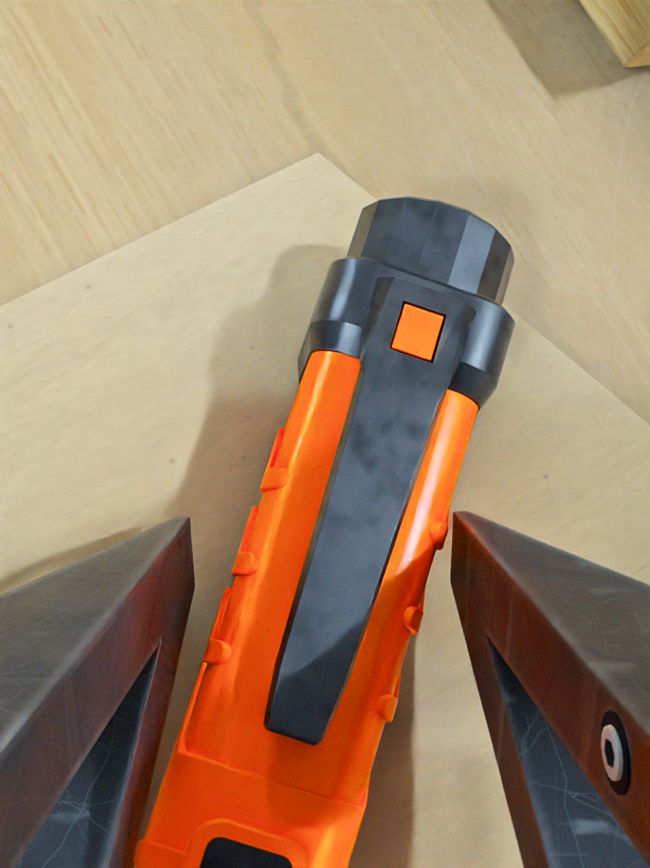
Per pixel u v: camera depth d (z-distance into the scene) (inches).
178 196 6.51
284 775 5.05
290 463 5.39
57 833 4.45
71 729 3.83
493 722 5.09
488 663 5.11
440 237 5.63
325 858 4.97
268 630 5.18
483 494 6.22
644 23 6.39
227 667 5.14
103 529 5.95
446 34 6.94
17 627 4.12
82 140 6.52
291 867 4.90
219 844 4.89
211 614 5.92
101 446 6.04
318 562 5.02
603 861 4.33
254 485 6.09
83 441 6.03
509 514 6.22
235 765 5.04
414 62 6.87
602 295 6.69
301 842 4.96
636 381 6.60
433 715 5.95
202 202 6.52
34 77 6.57
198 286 6.29
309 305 6.34
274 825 4.97
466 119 6.83
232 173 6.58
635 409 6.56
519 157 6.82
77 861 4.36
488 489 6.23
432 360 5.37
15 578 5.84
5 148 6.45
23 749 3.36
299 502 5.32
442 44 6.92
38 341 6.12
